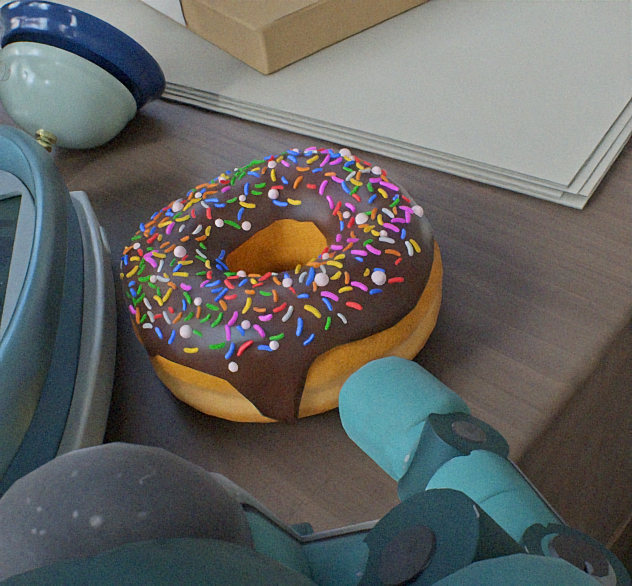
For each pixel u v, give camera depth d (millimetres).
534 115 338
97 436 235
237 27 398
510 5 416
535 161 314
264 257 276
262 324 218
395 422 155
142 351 283
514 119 338
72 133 359
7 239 269
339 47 409
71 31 339
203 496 51
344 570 81
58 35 340
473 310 272
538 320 265
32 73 341
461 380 252
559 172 307
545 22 397
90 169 376
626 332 265
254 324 218
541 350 255
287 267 281
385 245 230
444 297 279
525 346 257
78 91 344
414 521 80
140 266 246
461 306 275
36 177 269
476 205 313
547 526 127
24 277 247
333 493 229
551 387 244
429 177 330
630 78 348
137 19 477
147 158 375
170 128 391
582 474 372
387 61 391
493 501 132
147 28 465
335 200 256
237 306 222
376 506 224
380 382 161
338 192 258
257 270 277
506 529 127
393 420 155
